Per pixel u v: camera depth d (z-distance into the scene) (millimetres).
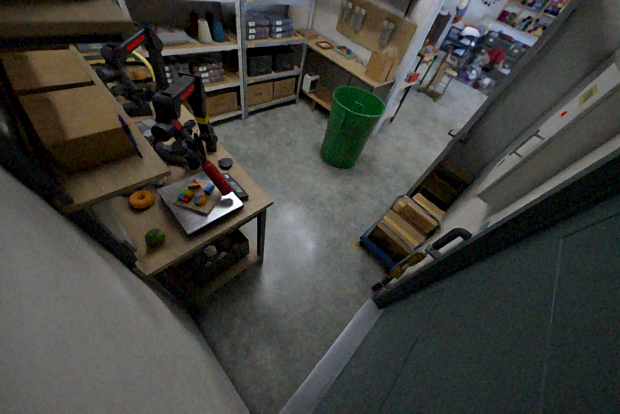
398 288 1549
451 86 5756
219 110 2719
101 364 306
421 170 3186
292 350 1544
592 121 722
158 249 903
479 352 593
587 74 1778
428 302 1126
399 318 1291
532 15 5484
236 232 1644
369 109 2663
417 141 3664
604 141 724
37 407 191
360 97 2639
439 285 1180
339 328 1693
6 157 382
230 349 1474
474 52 6257
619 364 343
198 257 1525
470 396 512
